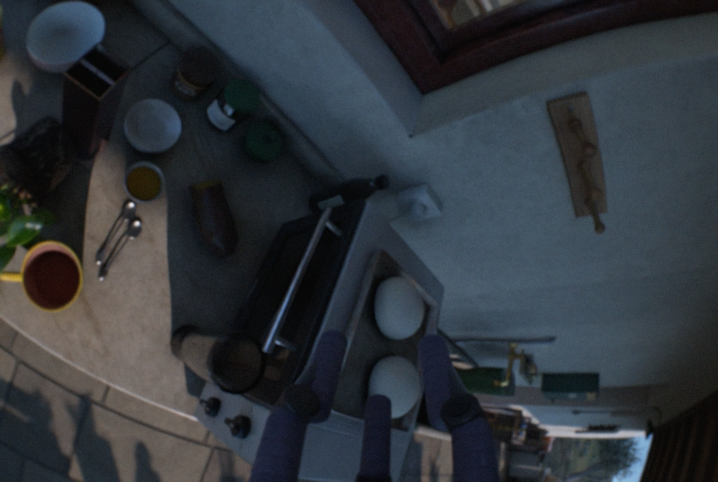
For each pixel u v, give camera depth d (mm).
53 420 738
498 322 1194
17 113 280
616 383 1463
